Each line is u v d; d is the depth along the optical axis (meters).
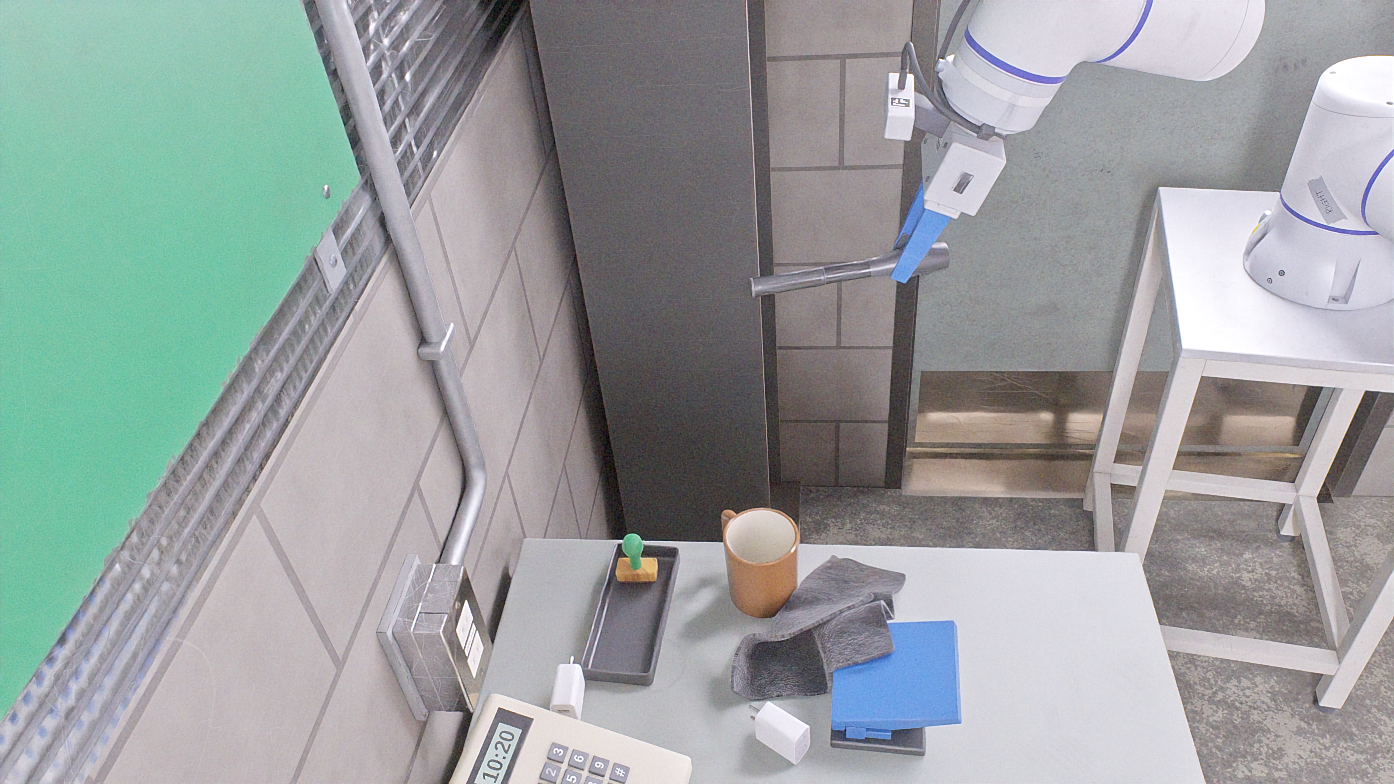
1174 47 0.931
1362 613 1.670
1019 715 1.063
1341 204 1.369
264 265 0.704
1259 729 1.808
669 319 1.560
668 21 1.261
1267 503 2.177
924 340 2.153
